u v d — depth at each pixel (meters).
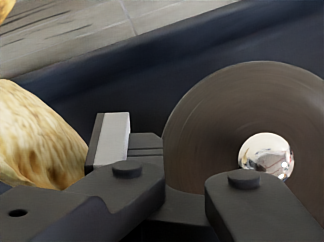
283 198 0.113
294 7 0.347
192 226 0.119
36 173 0.157
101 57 0.330
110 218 0.110
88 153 0.141
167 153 0.218
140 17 1.056
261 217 0.107
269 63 0.217
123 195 0.118
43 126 0.165
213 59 0.379
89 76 0.356
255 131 0.212
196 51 0.375
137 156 0.151
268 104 0.212
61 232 0.098
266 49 0.376
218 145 0.213
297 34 0.375
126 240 0.124
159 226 0.121
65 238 0.099
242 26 0.353
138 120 0.381
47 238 0.096
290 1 0.333
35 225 0.096
